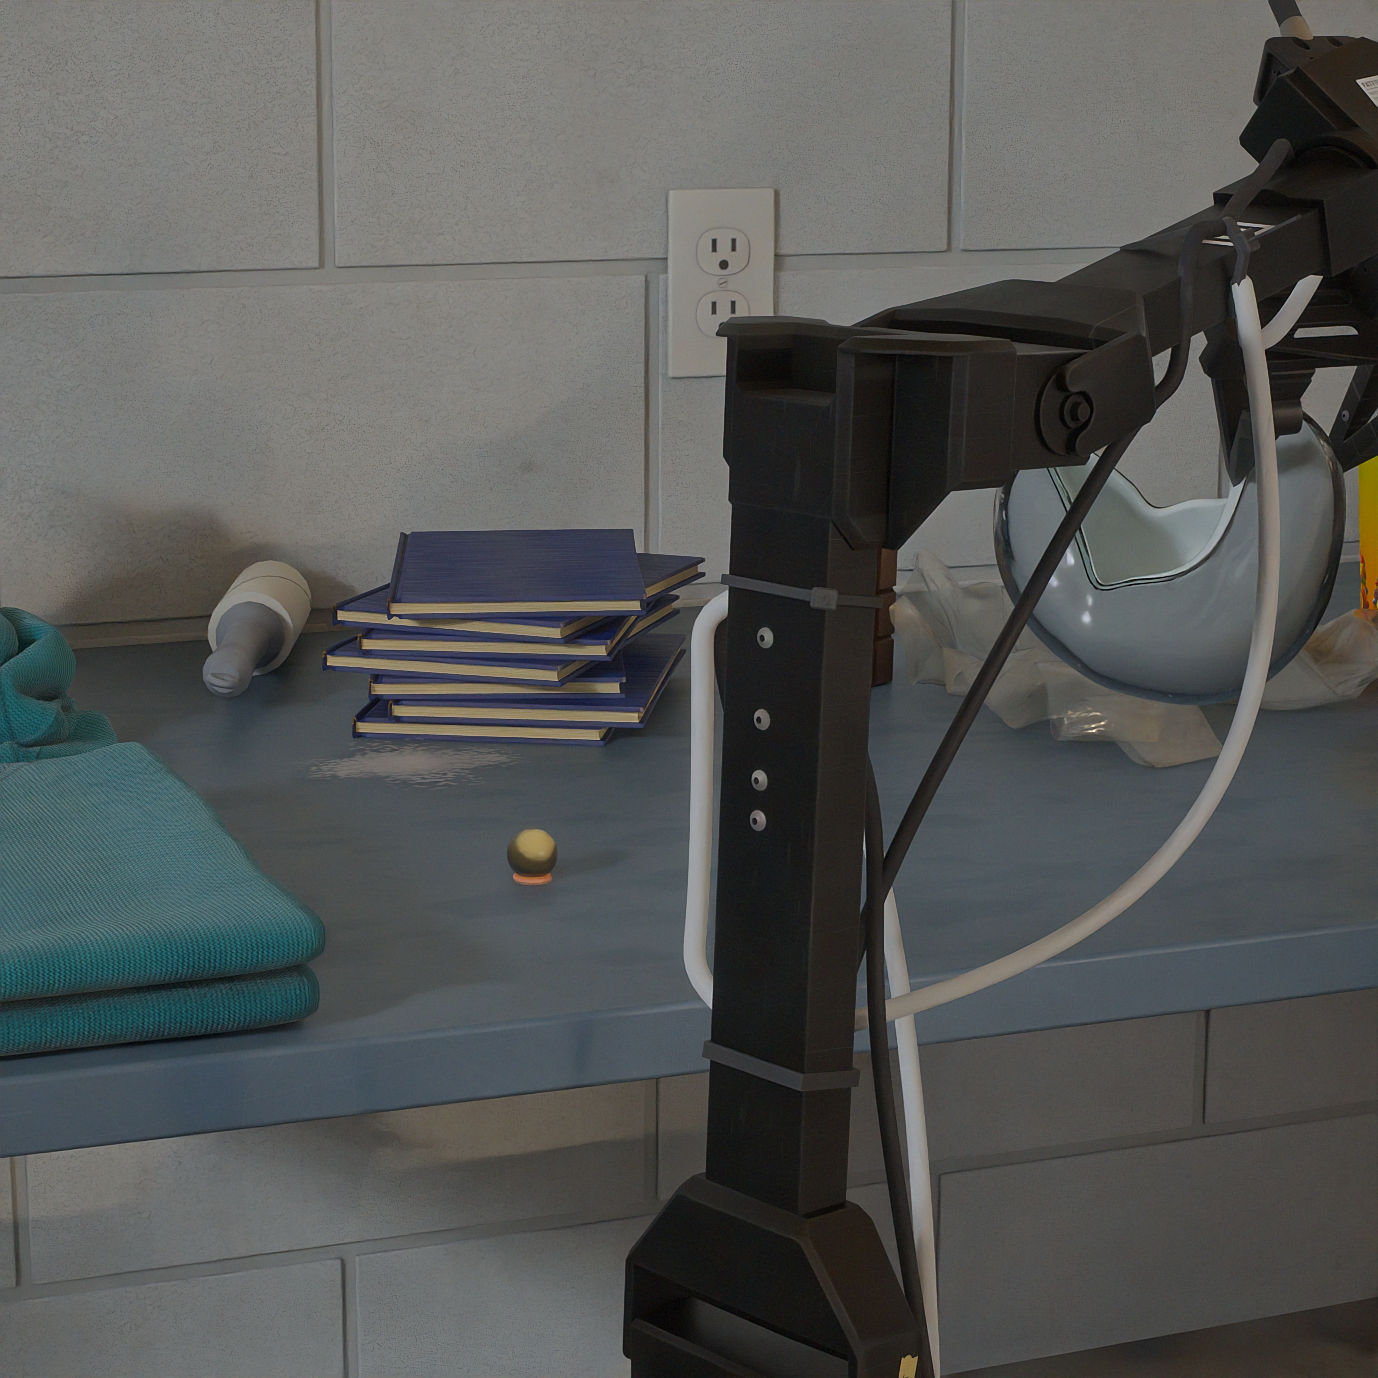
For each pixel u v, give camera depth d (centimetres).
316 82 182.6
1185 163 203.8
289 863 137.8
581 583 161.9
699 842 97.8
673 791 150.7
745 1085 93.6
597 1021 117.8
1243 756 158.1
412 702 160.0
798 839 90.9
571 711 159.5
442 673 160.2
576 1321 204.9
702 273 192.9
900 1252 98.9
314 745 159.7
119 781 136.3
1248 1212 222.3
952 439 87.8
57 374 180.5
